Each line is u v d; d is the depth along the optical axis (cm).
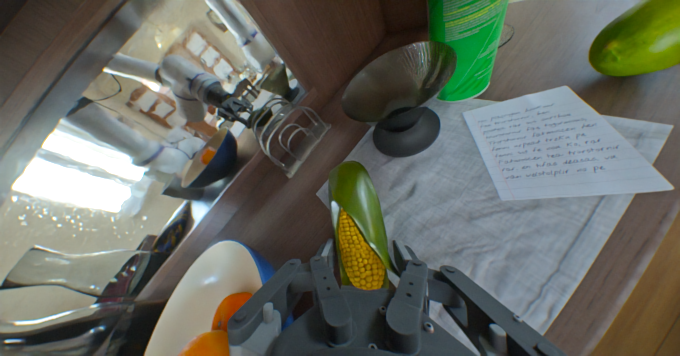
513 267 11.5
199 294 21.8
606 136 12.0
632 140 11.1
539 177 13.1
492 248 12.6
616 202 10.3
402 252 12.4
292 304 10.2
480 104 18.9
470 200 15.0
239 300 19.3
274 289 9.0
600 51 12.3
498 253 12.3
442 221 15.4
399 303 6.7
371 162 23.4
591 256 9.9
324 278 9.2
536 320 9.9
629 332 43.5
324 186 26.2
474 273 12.5
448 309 9.2
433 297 9.7
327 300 7.2
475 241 13.4
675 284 42.8
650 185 9.7
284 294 9.5
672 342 39.1
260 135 30.1
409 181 19.0
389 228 17.7
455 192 15.9
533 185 13.0
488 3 12.6
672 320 40.5
